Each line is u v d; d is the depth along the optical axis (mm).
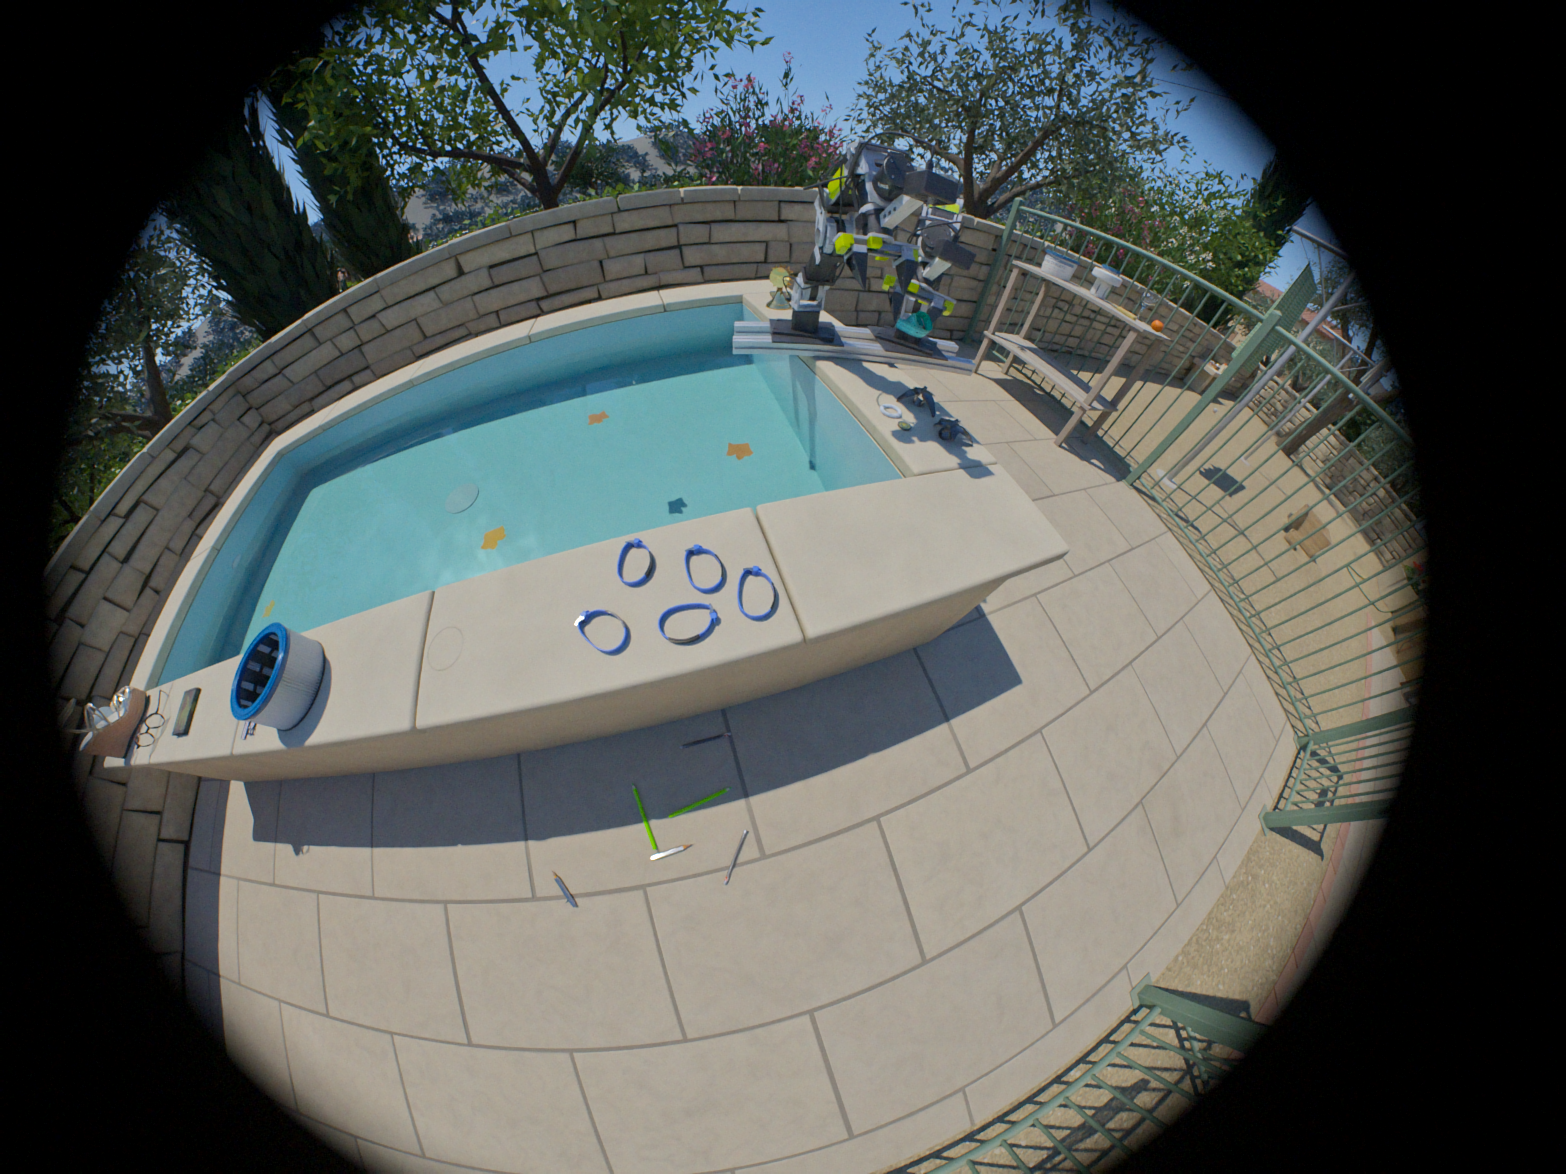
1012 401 1761
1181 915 418
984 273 1772
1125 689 825
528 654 426
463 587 483
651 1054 431
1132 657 883
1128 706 794
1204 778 613
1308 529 1090
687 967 553
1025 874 603
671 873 672
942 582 473
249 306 1393
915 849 678
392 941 492
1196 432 1968
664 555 506
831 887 646
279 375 1038
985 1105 286
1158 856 535
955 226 435
